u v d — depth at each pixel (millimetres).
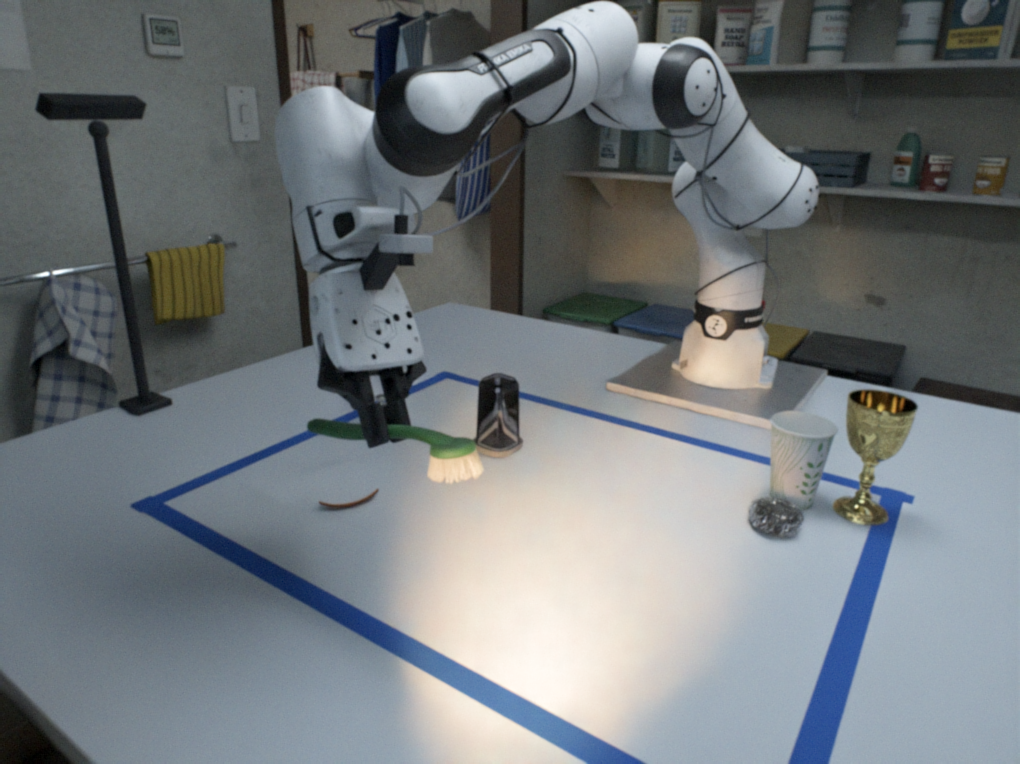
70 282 1347
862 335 2548
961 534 858
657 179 2551
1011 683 632
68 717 586
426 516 885
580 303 2899
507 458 1035
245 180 1677
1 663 641
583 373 1377
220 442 1075
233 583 755
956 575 781
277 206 1764
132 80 1425
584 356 1473
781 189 1108
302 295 1875
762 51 2284
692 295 2880
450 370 1384
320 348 701
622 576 774
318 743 565
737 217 1186
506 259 2696
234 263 1698
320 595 738
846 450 1071
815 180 1125
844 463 1031
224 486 949
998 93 2140
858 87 2334
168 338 1600
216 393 1260
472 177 2639
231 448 1056
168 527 855
